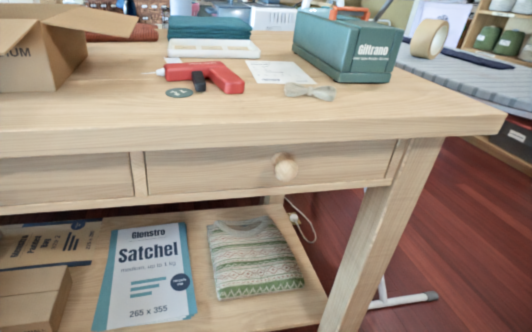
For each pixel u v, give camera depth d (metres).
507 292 1.166
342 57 0.491
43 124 0.338
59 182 0.417
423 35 0.774
